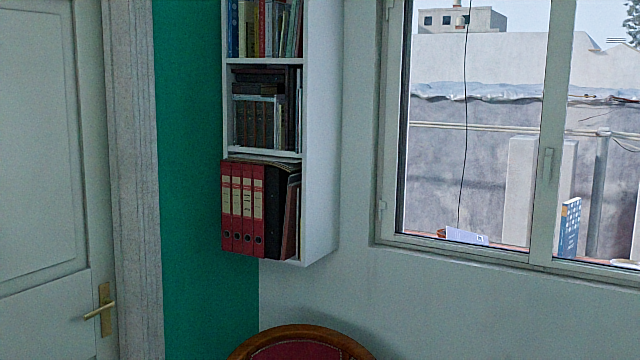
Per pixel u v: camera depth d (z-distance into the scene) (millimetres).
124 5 1732
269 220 2062
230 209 2131
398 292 2202
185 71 1979
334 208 2226
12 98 1549
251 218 2089
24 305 1639
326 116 2087
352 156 2209
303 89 1950
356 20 2113
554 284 1910
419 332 2184
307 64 1927
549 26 1856
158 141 1898
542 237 1949
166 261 1993
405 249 2214
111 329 1936
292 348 2193
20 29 1548
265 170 2036
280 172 2020
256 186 2054
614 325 1836
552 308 1925
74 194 1768
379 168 2225
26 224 1625
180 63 1953
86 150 1775
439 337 2146
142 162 1834
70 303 1781
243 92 2095
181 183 2020
